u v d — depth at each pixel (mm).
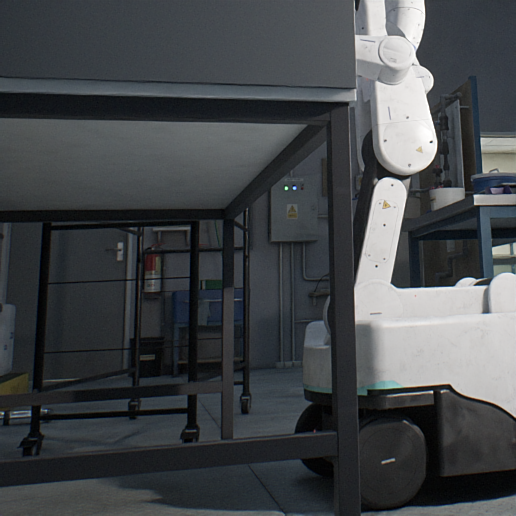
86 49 1392
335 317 1417
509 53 8946
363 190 2263
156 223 2951
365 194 2233
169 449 1295
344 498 1350
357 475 1364
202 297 7090
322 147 8175
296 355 7634
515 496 1919
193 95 1430
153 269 7373
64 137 1690
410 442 1879
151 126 1632
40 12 1385
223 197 2597
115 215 2747
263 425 3442
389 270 2155
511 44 8979
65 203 2570
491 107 8737
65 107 1375
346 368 1401
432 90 8616
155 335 7375
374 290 2095
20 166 1965
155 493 2146
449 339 1966
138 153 1880
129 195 2472
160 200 2599
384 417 1878
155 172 2122
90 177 2149
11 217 2657
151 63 1417
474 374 1957
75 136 1686
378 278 2141
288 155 1843
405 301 2112
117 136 1703
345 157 1490
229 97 1448
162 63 1422
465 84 5334
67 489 2255
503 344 2022
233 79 1450
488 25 8965
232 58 1459
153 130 1666
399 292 2113
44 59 1368
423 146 2231
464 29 8881
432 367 1923
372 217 2176
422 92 2269
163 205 2710
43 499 2136
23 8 1379
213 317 7080
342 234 1455
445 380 1924
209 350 7457
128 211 2762
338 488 1353
